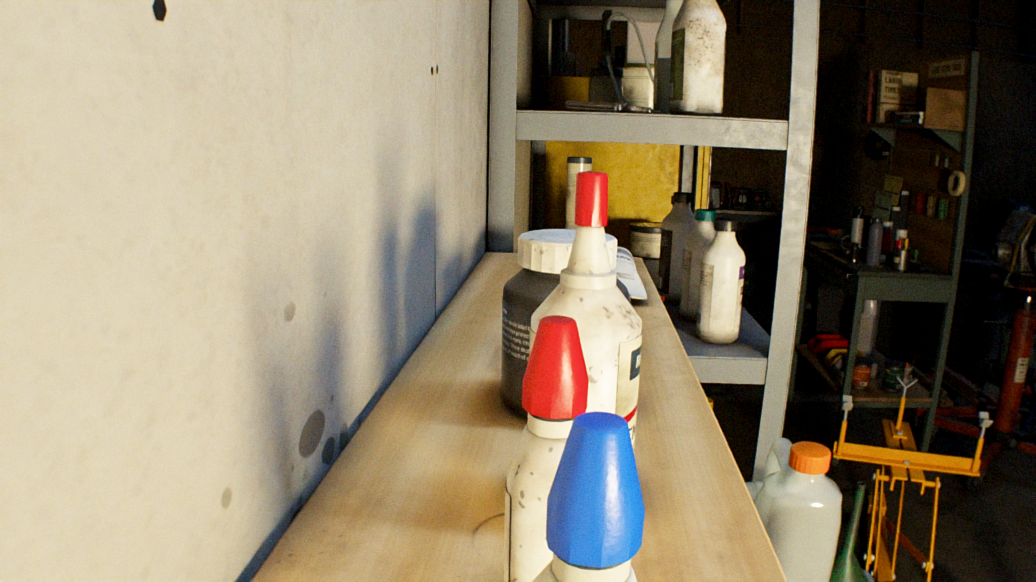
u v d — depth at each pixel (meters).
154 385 0.190
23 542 0.133
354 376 0.384
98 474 0.162
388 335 0.456
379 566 0.253
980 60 6.006
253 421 0.257
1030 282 2.780
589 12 1.713
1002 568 2.256
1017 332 2.909
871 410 3.822
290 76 0.278
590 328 0.271
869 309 3.633
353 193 0.371
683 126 0.883
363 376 0.402
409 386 0.437
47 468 0.143
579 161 1.491
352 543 0.267
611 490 0.127
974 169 6.236
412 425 0.380
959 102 2.803
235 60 0.230
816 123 6.300
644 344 0.531
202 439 0.218
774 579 0.245
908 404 3.081
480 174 0.866
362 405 0.401
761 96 6.295
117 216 0.170
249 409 0.253
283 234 0.281
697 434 0.373
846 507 2.789
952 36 6.099
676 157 1.804
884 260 3.176
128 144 0.173
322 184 0.324
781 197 6.478
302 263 0.303
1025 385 3.587
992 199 6.278
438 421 0.386
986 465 2.814
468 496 0.307
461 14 0.676
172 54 0.190
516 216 1.423
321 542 0.266
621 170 1.823
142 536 0.181
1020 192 6.232
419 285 0.544
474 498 0.305
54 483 0.145
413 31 0.484
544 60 1.751
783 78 6.241
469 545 0.269
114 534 0.168
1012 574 2.211
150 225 0.186
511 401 0.397
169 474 0.197
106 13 0.157
